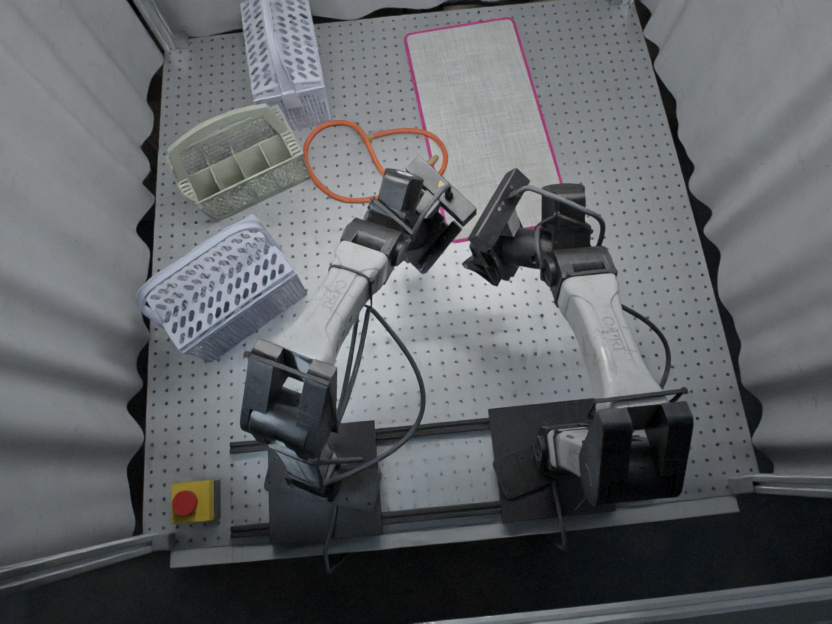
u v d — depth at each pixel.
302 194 1.129
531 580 1.696
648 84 1.178
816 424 0.817
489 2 1.360
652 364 1.006
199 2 1.166
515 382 1.006
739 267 0.977
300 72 1.090
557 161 1.131
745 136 0.905
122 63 1.111
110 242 0.962
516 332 1.032
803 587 0.246
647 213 1.092
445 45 1.220
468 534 0.937
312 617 1.686
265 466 0.978
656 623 0.227
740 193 0.974
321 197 1.125
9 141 0.727
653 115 1.156
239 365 1.031
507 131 1.152
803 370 0.823
